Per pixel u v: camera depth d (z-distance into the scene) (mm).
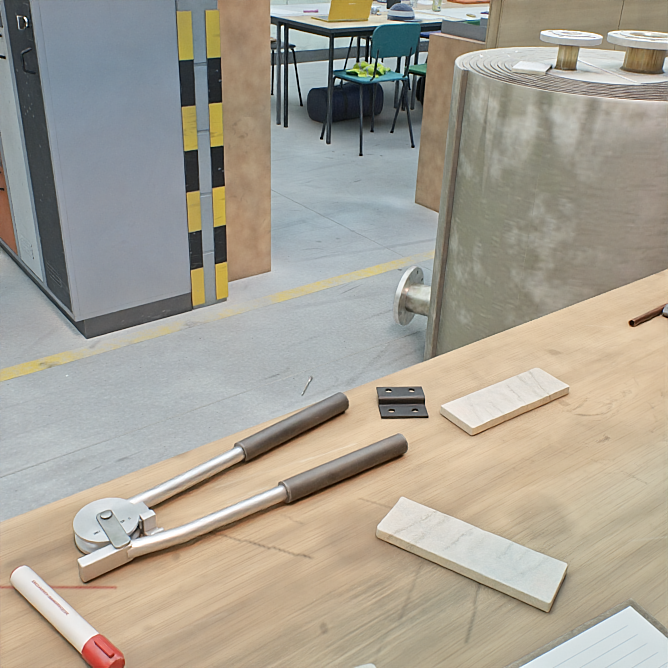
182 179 2738
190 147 2704
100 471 2130
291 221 3881
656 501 723
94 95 2436
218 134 2749
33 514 678
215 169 2799
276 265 3398
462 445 789
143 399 2446
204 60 2610
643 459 779
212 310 2999
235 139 2975
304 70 7514
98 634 548
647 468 766
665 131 1880
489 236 2170
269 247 3282
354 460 730
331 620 589
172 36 2510
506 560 635
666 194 1962
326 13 5473
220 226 2909
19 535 655
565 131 1925
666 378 919
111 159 2553
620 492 732
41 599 576
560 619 597
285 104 5454
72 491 2054
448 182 2286
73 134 2445
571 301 2109
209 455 760
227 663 552
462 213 2256
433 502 711
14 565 626
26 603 592
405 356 2741
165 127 2621
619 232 2001
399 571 635
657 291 1135
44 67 2314
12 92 2606
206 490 714
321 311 3024
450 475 746
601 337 1003
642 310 1078
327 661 556
